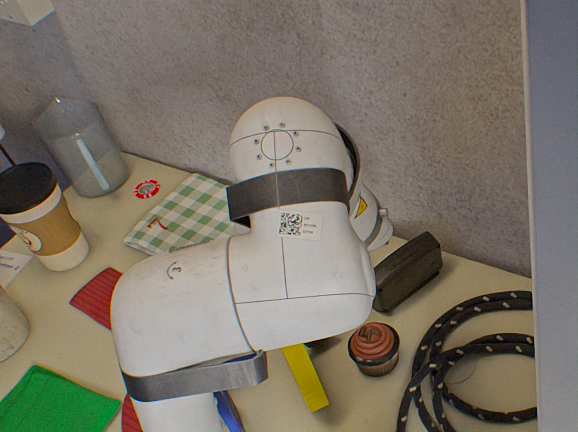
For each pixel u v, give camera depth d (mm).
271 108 521
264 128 511
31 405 1018
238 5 985
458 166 1014
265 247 504
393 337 995
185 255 511
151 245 1175
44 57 1281
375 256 1146
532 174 81
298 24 961
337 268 503
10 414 1012
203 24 1042
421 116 979
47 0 1156
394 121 1008
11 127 1518
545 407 114
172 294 496
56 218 1120
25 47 1286
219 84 1120
